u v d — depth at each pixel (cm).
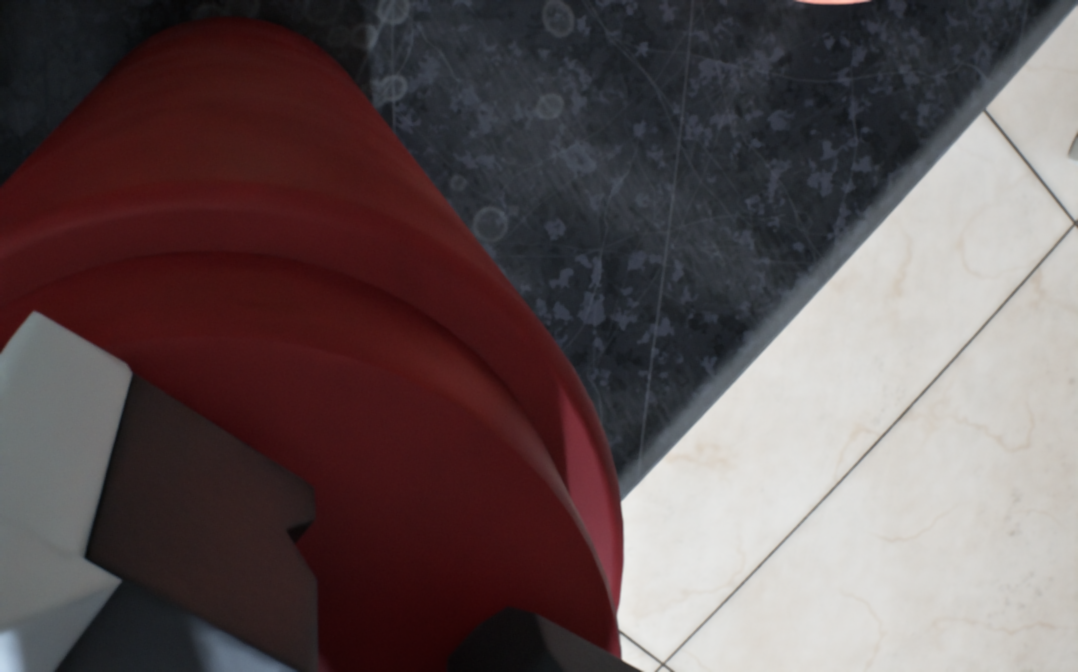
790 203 25.8
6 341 6.6
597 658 6.2
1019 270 125.1
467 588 6.8
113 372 5.3
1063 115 121.2
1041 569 136.9
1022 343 127.7
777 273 26.2
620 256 25.4
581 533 6.9
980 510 132.6
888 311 123.1
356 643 6.7
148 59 16.3
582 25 23.9
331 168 8.7
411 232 7.8
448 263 7.9
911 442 128.1
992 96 26.1
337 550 6.6
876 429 126.7
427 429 6.5
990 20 25.6
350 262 7.7
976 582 135.3
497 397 7.3
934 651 136.8
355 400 6.4
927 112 25.9
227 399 6.3
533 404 8.2
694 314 26.1
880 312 123.0
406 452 6.5
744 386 122.1
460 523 6.7
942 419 128.1
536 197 24.7
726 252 25.9
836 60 25.2
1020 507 133.7
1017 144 121.0
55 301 6.9
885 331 123.7
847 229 26.3
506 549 6.8
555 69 24.0
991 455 130.8
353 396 6.4
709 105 24.9
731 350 26.5
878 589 132.6
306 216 7.6
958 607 135.8
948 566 133.8
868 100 25.6
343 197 7.8
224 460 5.3
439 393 6.5
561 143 24.5
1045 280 126.1
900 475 129.0
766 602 129.9
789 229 26.0
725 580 128.0
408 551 6.7
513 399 7.9
